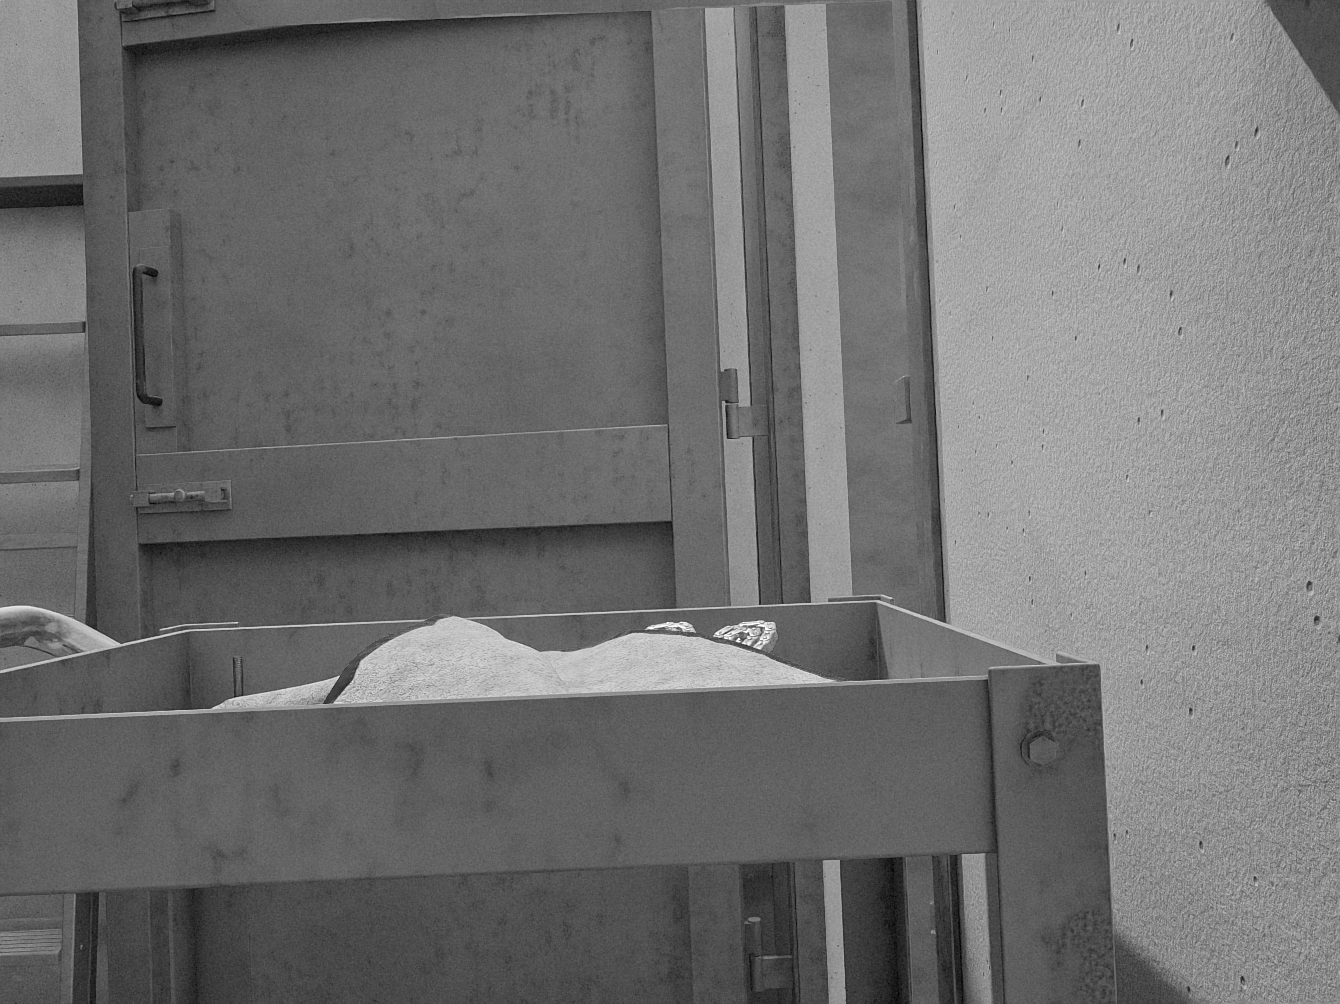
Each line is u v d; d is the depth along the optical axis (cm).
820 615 70.0
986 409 59.0
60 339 207.2
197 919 69.8
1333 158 28.2
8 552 206.4
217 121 185.0
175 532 181.3
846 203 169.2
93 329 184.1
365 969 178.8
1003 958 35.3
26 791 35.5
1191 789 37.4
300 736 35.6
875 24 169.8
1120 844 43.6
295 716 35.6
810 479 168.3
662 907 171.3
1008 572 56.4
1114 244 41.8
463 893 176.4
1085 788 35.4
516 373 176.1
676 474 168.2
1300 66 29.4
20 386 207.0
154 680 64.9
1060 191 47.1
